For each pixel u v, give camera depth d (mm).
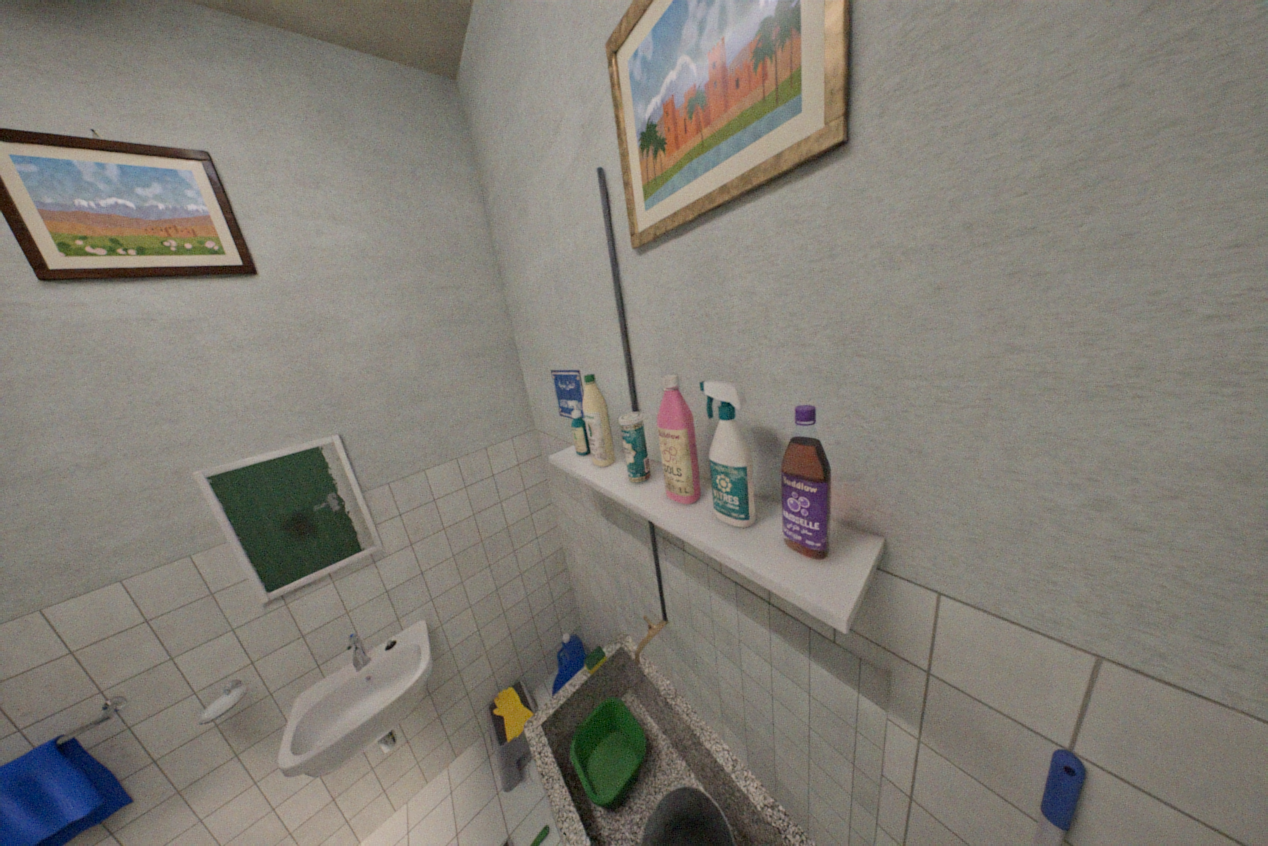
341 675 1352
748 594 810
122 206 937
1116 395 318
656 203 713
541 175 1088
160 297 1002
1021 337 358
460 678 1736
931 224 391
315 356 1249
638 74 661
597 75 765
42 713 925
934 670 515
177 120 990
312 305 1230
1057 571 381
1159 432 304
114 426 968
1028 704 432
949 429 427
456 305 1555
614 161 795
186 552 1083
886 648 569
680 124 615
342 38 1184
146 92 949
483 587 1772
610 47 686
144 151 946
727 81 527
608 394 1115
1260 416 264
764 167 507
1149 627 337
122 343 964
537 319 1438
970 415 408
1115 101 280
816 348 535
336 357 1290
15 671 892
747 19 481
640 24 627
